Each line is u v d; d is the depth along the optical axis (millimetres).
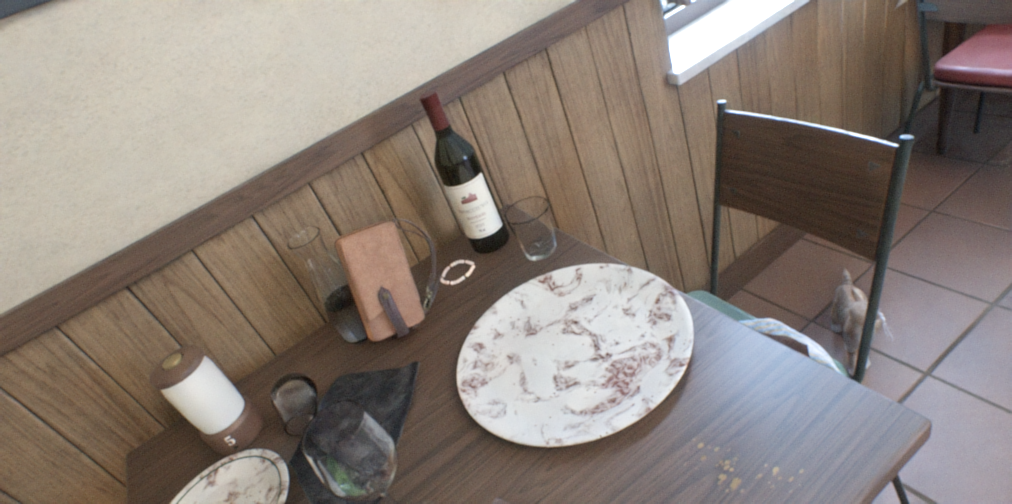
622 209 1455
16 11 734
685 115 1464
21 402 903
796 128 973
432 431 780
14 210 817
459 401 807
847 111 1845
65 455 960
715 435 641
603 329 816
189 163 911
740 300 1802
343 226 1082
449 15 1054
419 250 1185
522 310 905
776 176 1039
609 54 1275
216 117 910
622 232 1483
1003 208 1750
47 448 942
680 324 764
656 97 1391
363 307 905
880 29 1790
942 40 2007
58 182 832
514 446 717
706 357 728
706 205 1627
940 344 1470
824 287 1735
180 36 850
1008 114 2081
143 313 950
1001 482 1191
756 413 645
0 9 726
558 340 828
